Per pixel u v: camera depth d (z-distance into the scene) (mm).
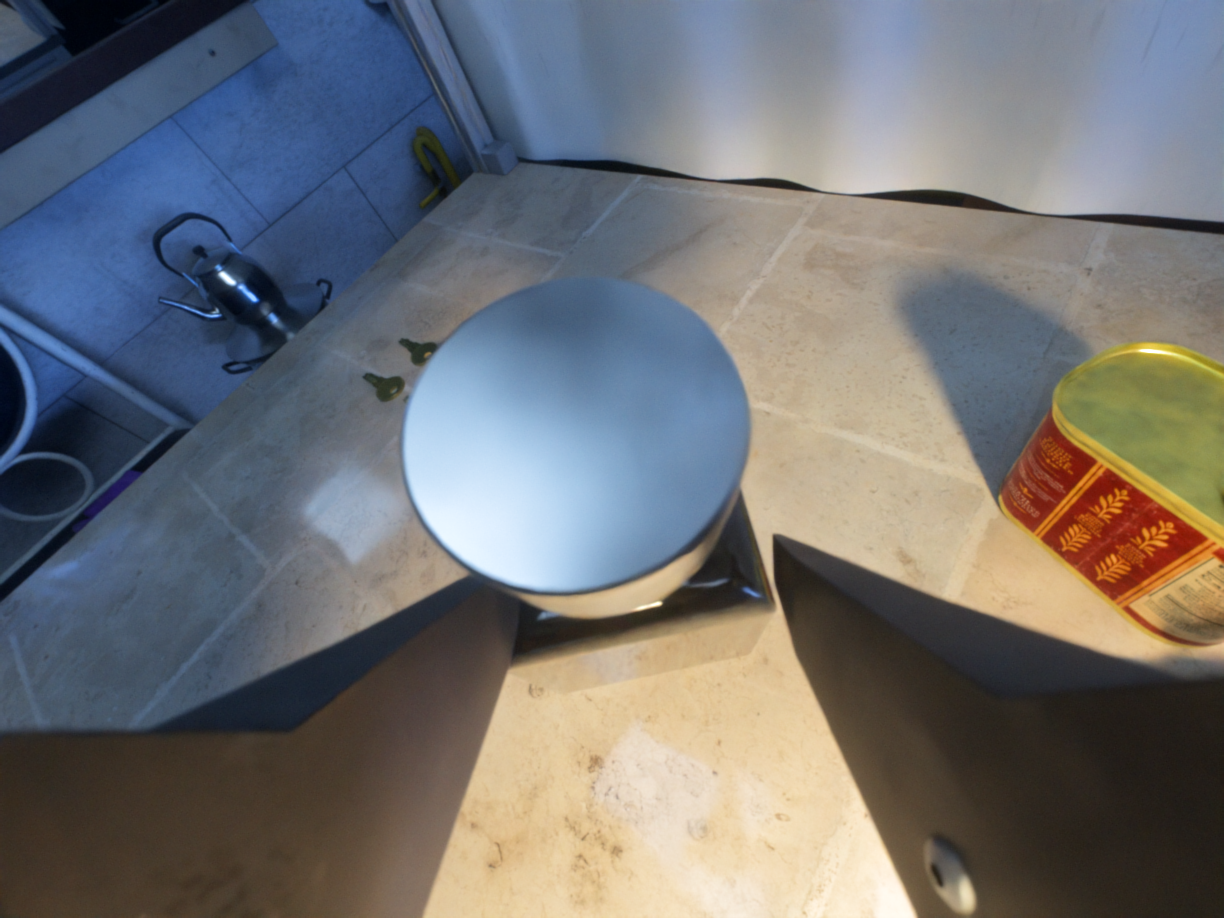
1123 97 297
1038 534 246
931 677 52
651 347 61
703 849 225
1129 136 310
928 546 266
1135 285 312
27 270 867
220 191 1028
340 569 367
